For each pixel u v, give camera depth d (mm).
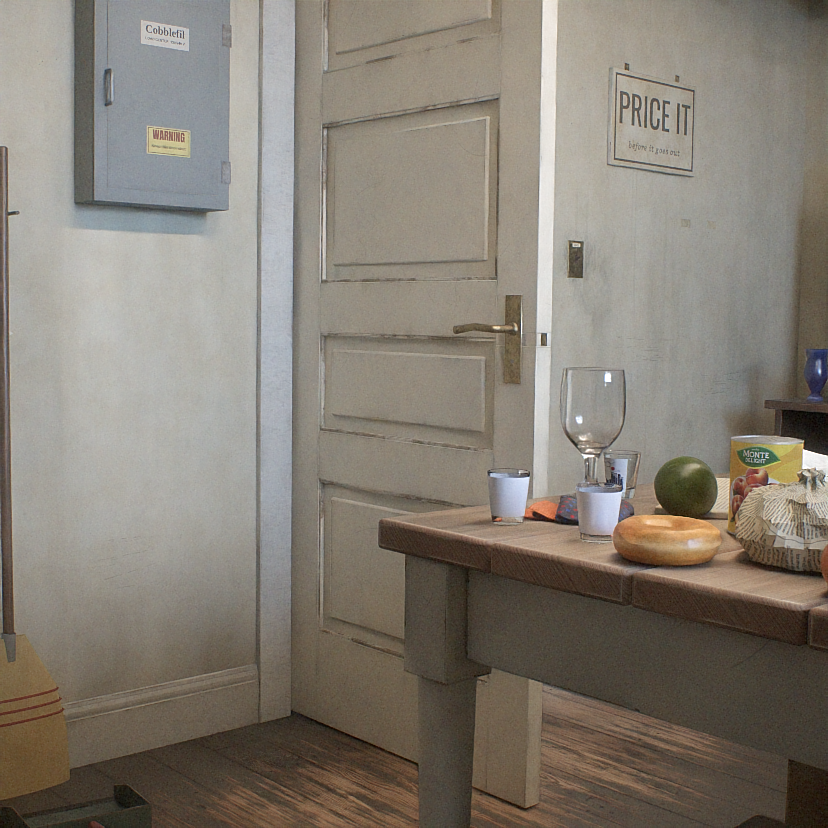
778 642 1057
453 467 2654
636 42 3880
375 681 2888
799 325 4628
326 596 3037
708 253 4212
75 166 2648
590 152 3769
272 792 2623
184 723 2925
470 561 1274
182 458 2888
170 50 2682
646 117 3909
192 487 2911
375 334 2834
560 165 3683
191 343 2882
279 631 3087
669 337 4098
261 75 2939
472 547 1271
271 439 3029
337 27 2895
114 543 2784
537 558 1201
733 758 2856
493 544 1248
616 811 2543
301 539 3083
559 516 1367
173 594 2897
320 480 3016
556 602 1250
